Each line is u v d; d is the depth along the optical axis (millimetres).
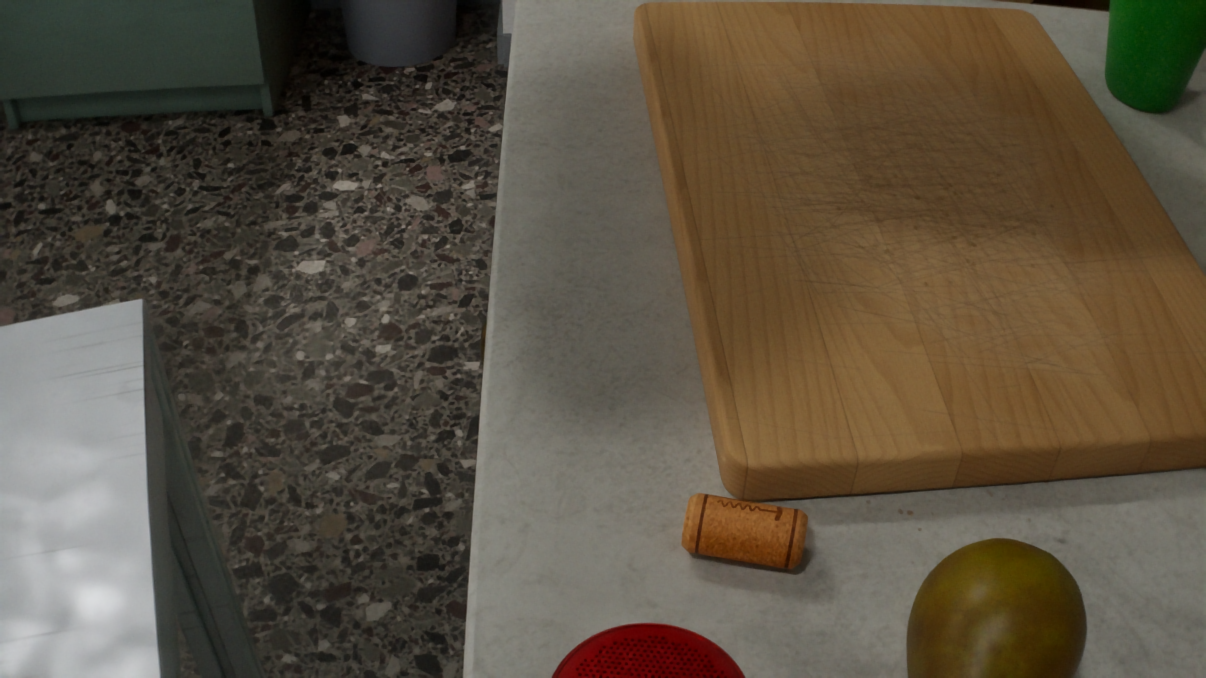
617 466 501
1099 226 586
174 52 2153
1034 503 491
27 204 2093
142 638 533
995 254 567
